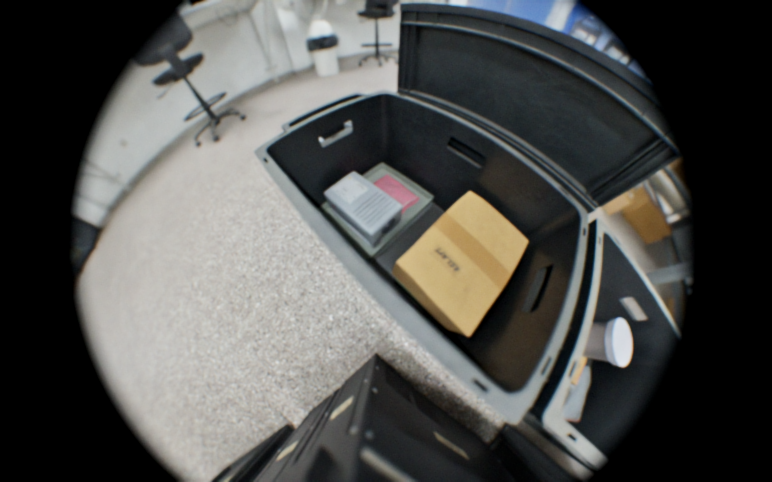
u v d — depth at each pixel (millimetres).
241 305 429
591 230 189
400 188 539
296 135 287
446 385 345
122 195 776
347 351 390
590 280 145
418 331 134
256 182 651
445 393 336
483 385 117
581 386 252
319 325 417
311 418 241
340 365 374
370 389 190
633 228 546
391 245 493
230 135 922
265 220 559
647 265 428
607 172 150
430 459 108
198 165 793
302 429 207
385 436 113
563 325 124
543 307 165
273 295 448
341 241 170
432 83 286
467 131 285
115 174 631
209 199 631
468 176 369
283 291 454
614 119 99
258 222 557
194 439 208
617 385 169
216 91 1078
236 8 521
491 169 305
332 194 419
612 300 204
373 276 155
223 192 642
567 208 213
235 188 646
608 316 224
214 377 322
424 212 527
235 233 540
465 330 242
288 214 566
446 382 349
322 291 456
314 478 56
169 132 941
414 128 381
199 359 338
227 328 395
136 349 296
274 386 336
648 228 448
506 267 284
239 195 624
